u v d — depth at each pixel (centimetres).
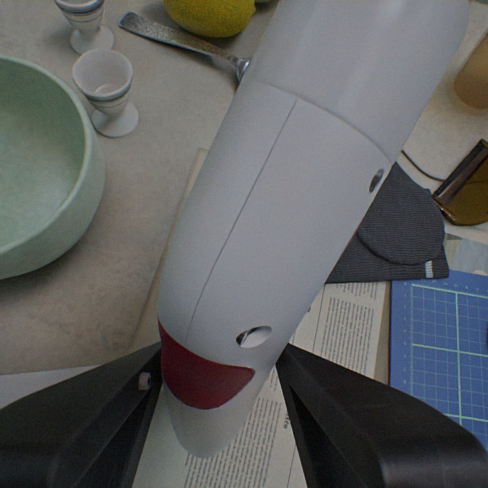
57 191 32.2
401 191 35.9
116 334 30.5
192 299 7.9
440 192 38.0
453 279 34.8
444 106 41.6
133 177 34.9
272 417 29.8
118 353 30.0
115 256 32.4
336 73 6.8
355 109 6.9
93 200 26.9
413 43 6.9
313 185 7.1
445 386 31.7
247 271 7.4
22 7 39.4
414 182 36.6
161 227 33.7
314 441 10.9
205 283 7.7
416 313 33.4
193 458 28.3
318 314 32.8
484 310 34.2
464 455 6.7
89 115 36.3
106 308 31.0
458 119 41.2
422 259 33.8
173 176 35.3
